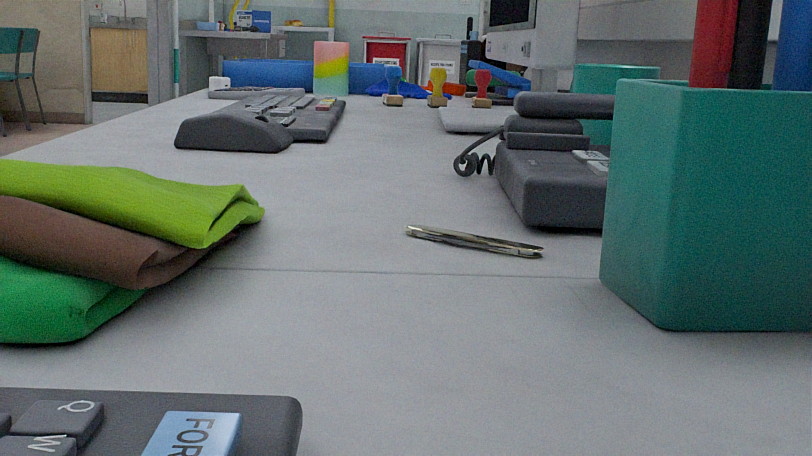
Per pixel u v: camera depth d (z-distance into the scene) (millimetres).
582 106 629
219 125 798
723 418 261
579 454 234
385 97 1432
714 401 273
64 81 7638
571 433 246
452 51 6683
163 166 700
